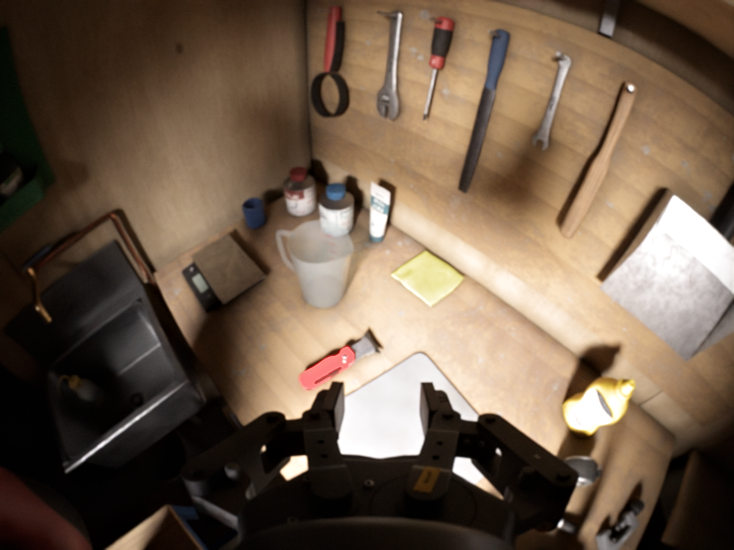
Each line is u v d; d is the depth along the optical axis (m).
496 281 0.727
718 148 0.218
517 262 0.635
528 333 0.676
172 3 0.405
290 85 0.783
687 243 0.277
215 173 0.782
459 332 0.677
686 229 0.273
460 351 0.645
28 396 1.086
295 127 0.893
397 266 0.797
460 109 0.537
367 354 0.622
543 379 0.598
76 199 0.495
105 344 0.684
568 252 0.526
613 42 0.268
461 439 0.120
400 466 0.095
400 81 0.592
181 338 1.003
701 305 0.315
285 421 0.125
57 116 0.360
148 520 0.383
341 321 0.685
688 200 0.296
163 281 0.726
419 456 0.092
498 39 0.380
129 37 0.388
